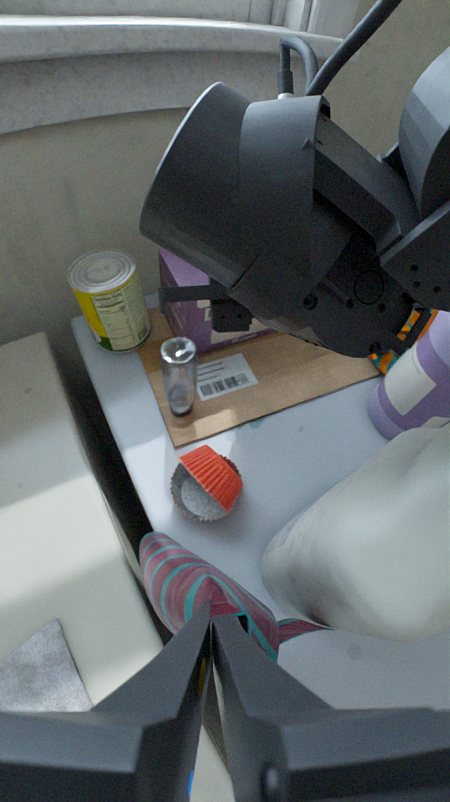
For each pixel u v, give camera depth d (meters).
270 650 0.122
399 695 0.243
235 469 0.314
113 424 0.357
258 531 0.312
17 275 0.412
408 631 0.122
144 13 0.277
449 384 0.279
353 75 0.388
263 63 0.323
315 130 0.080
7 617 0.253
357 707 0.237
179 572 0.154
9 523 0.295
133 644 0.256
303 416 0.383
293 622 0.204
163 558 0.202
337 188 0.088
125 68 0.273
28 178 0.326
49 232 0.389
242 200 0.094
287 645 0.262
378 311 0.125
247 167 0.089
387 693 0.244
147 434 0.354
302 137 0.081
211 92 0.085
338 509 0.154
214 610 0.095
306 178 0.085
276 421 0.377
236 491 0.281
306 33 0.300
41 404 0.365
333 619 0.169
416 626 0.120
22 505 0.306
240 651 0.073
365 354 0.131
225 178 0.091
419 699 0.241
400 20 0.345
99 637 0.255
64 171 0.340
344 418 0.387
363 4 0.314
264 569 0.268
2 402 0.361
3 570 0.273
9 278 0.409
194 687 0.067
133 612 0.269
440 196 0.075
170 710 0.052
